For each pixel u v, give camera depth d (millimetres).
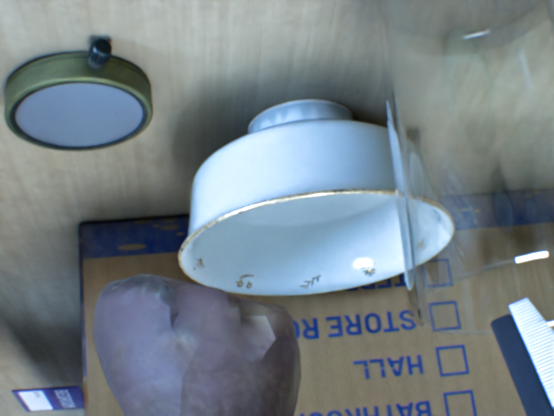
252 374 73
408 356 407
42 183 385
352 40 313
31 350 603
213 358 73
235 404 73
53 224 424
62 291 507
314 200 384
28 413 772
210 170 327
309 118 330
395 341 409
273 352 75
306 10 294
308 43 312
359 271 383
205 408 72
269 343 74
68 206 408
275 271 384
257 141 317
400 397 399
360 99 350
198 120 351
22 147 355
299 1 289
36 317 543
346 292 417
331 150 310
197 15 290
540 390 69
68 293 510
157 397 73
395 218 374
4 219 413
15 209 405
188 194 410
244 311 75
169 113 344
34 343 590
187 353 72
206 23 295
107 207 413
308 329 409
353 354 406
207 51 309
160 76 320
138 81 310
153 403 73
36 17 281
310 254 388
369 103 353
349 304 415
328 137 313
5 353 604
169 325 73
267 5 290
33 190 390
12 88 304
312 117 342
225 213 308
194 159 380
